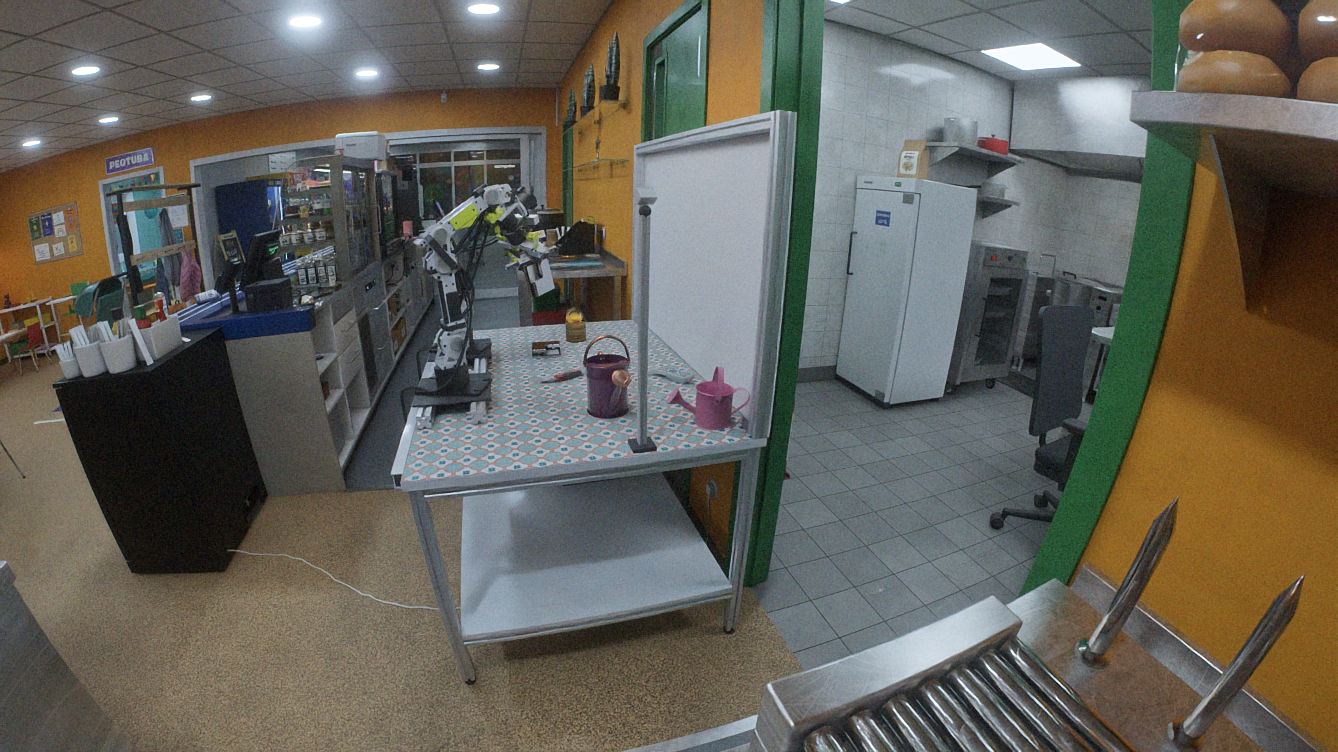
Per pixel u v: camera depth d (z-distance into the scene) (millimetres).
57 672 489
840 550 2063
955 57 3228
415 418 1400
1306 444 298
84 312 2807
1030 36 2425
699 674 1483
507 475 1163
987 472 2649
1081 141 3001
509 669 1455
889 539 2123
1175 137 280
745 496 1428
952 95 3390
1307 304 289
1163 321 450
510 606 1428
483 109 5466
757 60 1296
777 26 1170
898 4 2440
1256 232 315
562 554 1669
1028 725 303
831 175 3345
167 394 1394
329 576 1731
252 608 1497
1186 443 437
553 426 1386
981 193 3651
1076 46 2345
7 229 3498
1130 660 346
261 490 2085
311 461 2183
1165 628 434
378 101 5024
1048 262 4375
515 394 1582
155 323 1455
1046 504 2265
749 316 1397
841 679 344
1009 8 2116
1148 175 436
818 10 1176
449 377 1427
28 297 3929
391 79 4401
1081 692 327
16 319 3914
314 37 2743
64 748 437
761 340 1262
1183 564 433
